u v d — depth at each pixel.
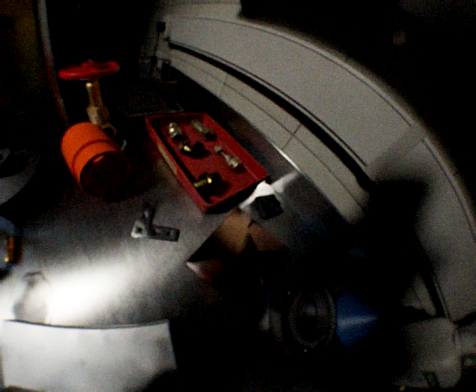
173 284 0.144
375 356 0.135
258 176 0.308
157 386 0.067
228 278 0.144
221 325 0.137
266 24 0.175
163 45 0.403
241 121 0.311
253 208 0.264
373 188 0.190
